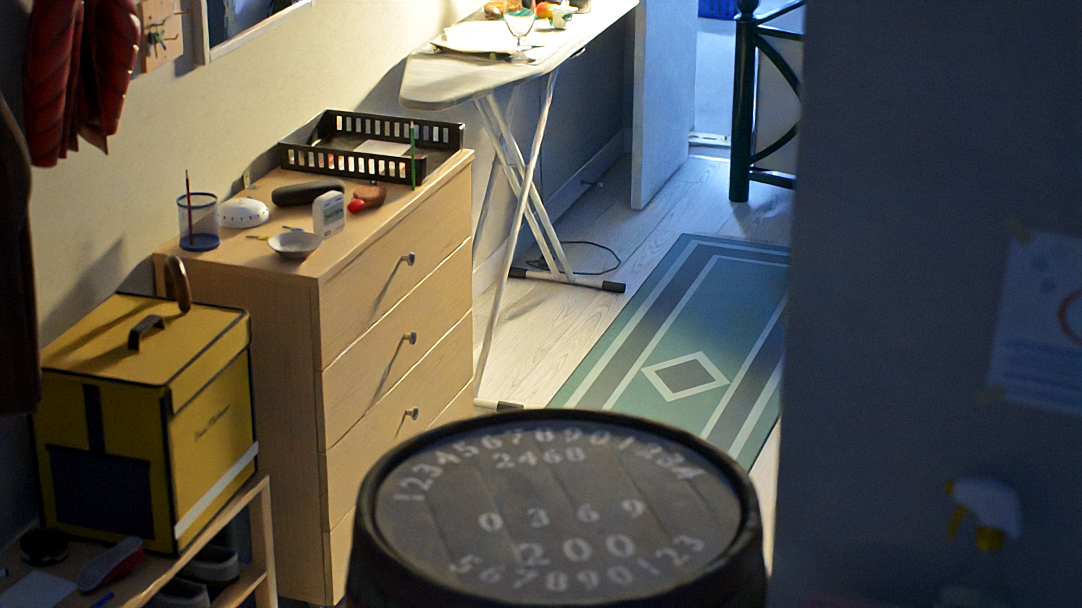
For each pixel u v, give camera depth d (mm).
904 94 2025
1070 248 2023
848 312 2148
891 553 2247
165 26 3636
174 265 3444
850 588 2286
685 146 6565
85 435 3272
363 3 4502
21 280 3026
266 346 3720
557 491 2699
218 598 3582
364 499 2655
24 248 3095
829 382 2190
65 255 3451
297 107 4258
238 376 3471
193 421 3312
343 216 3811
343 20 4413
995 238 2051
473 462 2777
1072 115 1967
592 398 4913
